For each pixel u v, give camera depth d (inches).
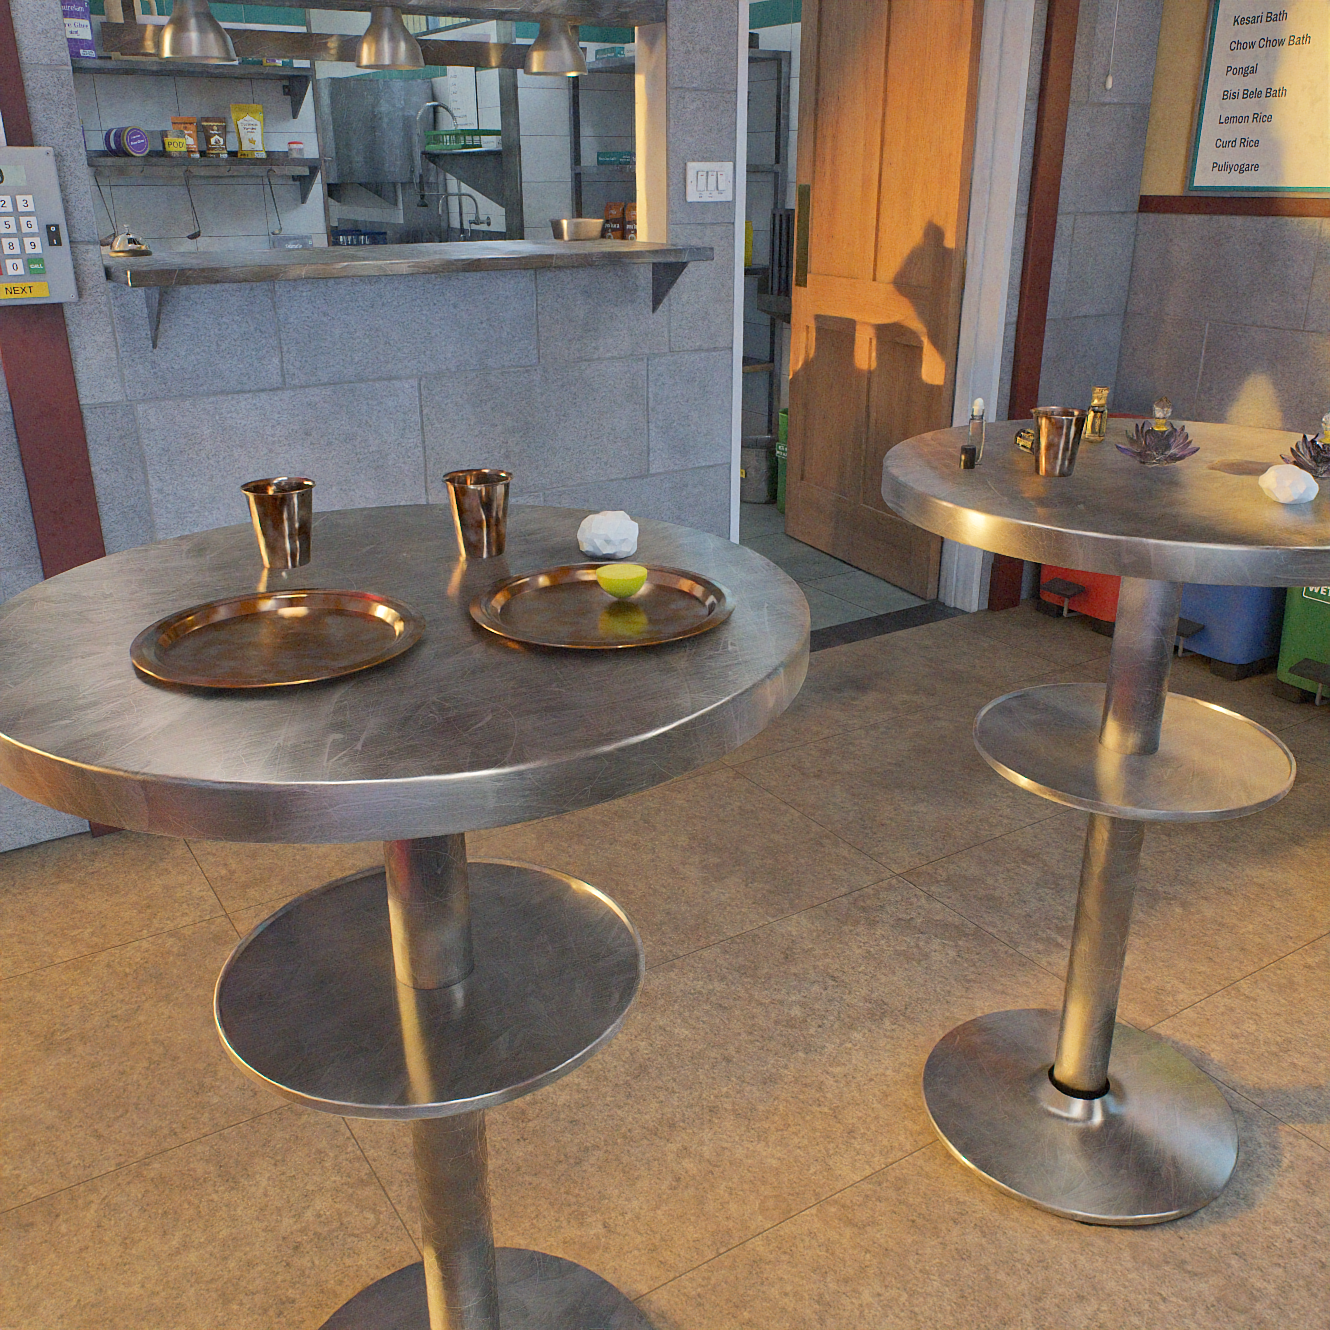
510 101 225.14
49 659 37.68
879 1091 77.52
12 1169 71.71
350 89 300.75
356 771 30.56
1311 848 105.02
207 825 30.50
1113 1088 74.40
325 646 38.52
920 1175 71.03
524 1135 74.09
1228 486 57.65
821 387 180.57
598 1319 60.91
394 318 108.86
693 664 37.10
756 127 212.85
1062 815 110.55
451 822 30.79
